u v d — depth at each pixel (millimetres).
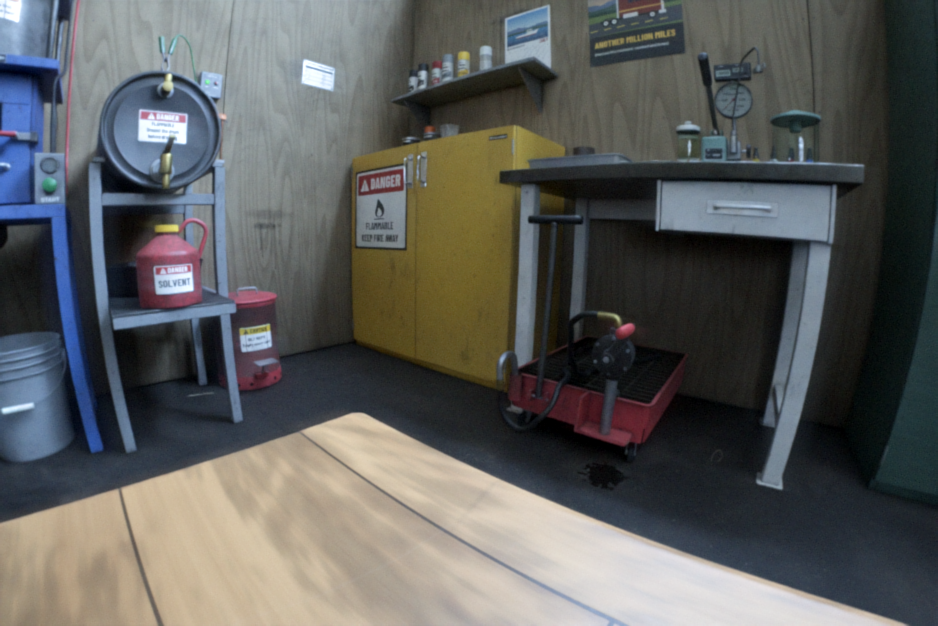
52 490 758
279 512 58
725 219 922
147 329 1497
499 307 1625
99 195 873
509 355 1224
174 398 1435
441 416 1446
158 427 1186
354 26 2028
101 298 917
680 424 1334
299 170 1965
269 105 1767
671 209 1017
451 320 1809
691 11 1304
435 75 2093
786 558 640
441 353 1878
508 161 1502
